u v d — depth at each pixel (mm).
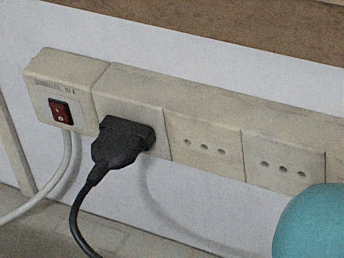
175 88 595
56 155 754
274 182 580
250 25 512
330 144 540
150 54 601
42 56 638
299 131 551
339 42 489
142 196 735
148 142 597
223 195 678
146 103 588
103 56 627
